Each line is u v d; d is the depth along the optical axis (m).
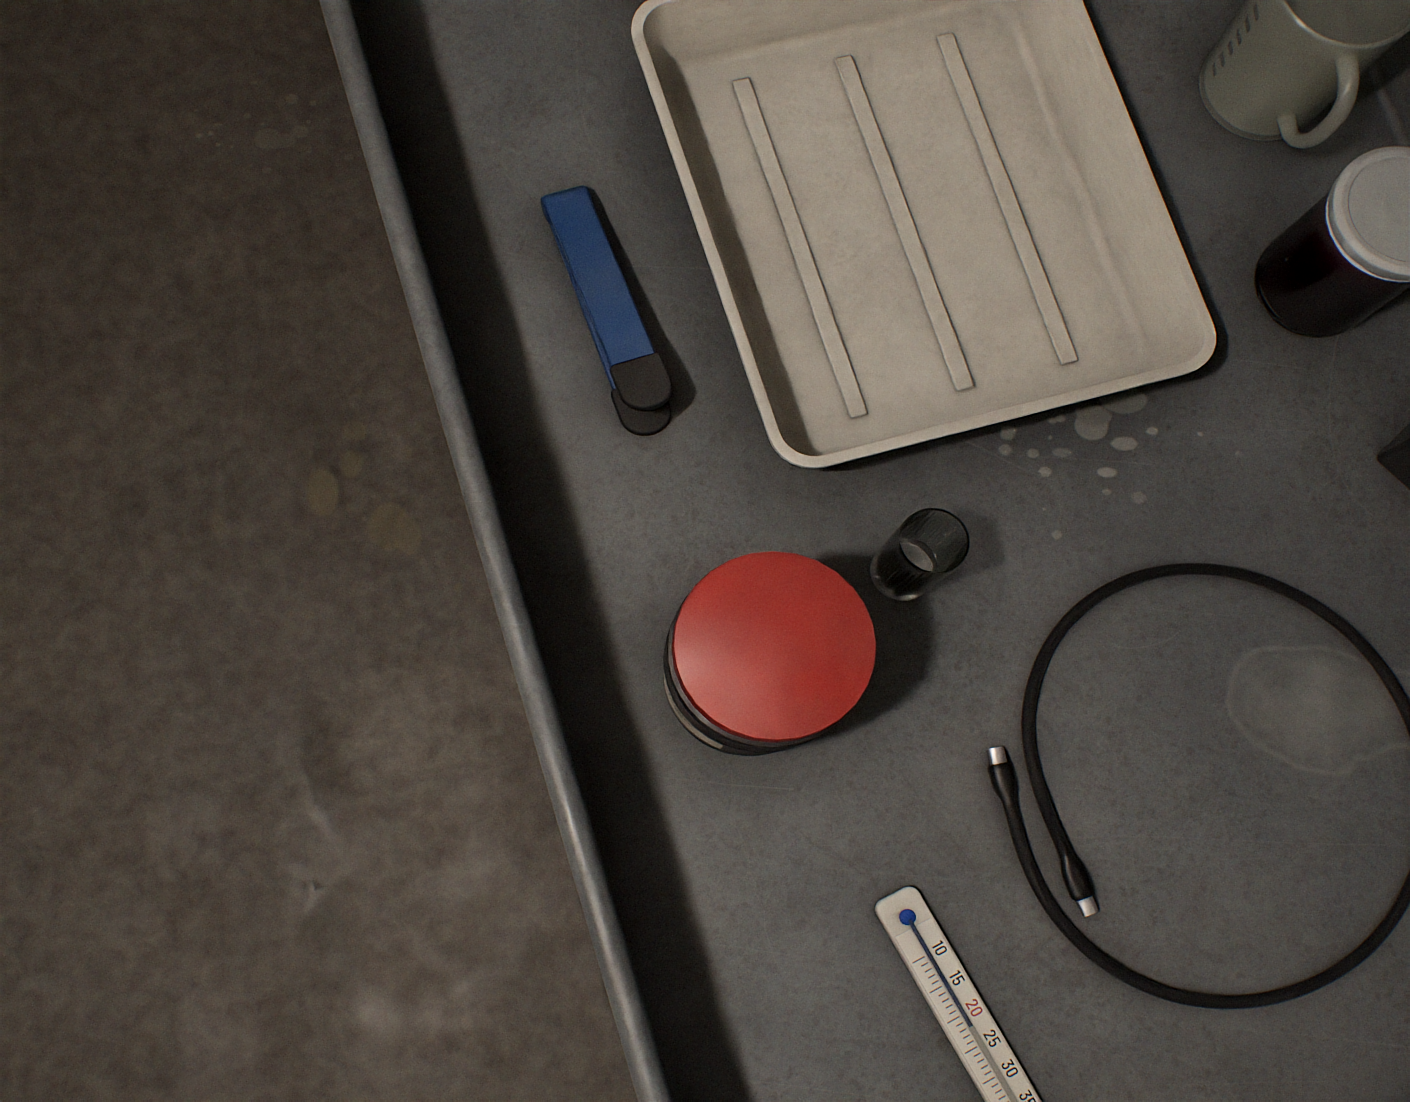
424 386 1.740
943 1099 0.848
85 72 1.788
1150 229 0.914
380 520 1.702
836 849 0.873
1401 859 0.898
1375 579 0.935
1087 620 0.914
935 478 0.926
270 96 1.801
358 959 1.600
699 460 0.916
